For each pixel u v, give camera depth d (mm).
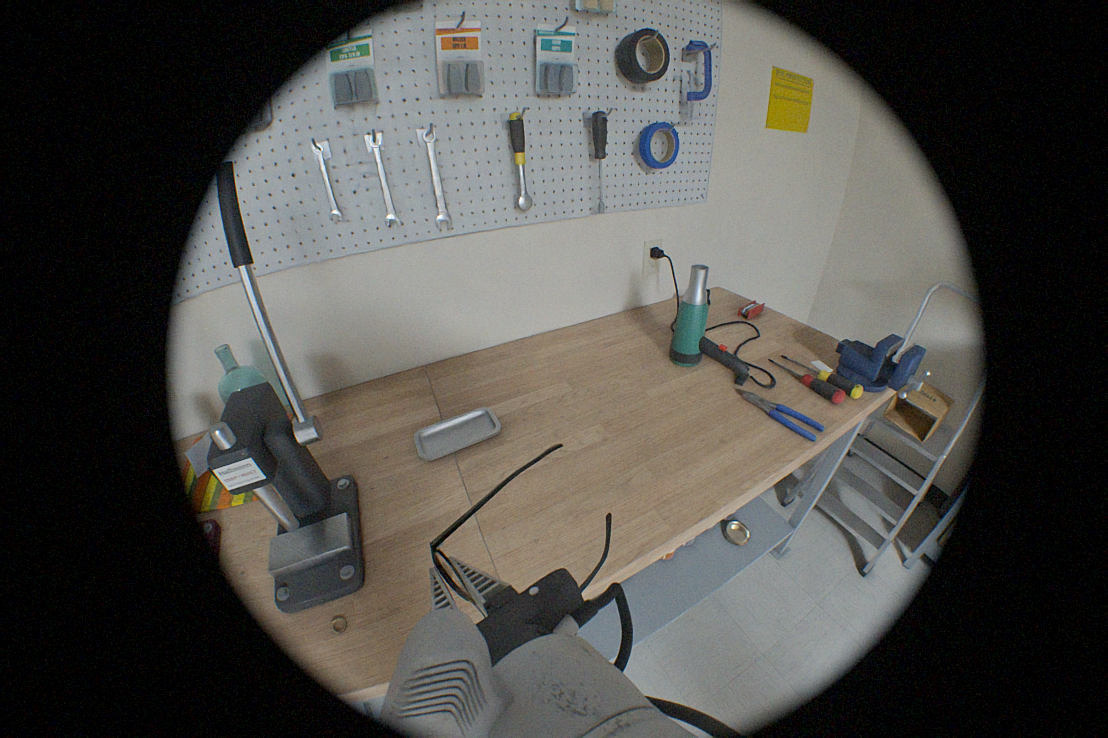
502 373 880
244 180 542
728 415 729
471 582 241
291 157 569
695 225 1143
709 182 1083
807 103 1102
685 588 1074
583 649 147
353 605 427
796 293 1653
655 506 557
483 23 601
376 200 681
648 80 740
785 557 1320
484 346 993
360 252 713
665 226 1088
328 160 604
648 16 725
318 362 795
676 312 1145
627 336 1021
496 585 224
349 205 661
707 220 1157
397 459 650
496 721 115
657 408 754
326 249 678
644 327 1064
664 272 1179
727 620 1145
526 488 592
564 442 679
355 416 755
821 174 1325
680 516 540
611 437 686
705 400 772
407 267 795
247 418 379
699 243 1191
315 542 457
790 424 681
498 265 898
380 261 760
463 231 797
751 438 672
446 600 224
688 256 1196
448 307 889
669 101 865
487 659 118
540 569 477
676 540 516
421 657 106
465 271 865
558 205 873
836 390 737
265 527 517
